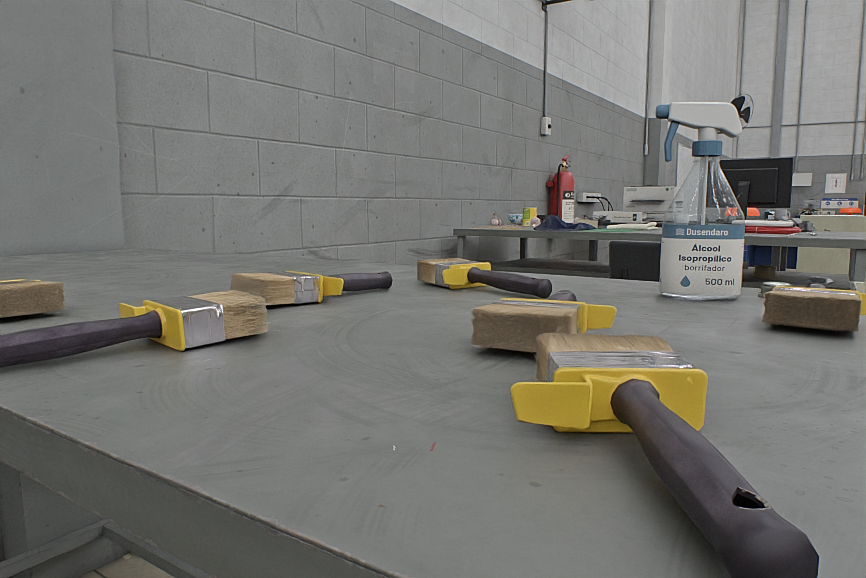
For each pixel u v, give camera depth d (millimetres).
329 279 706
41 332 421
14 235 1389
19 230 1397
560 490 239
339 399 353
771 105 10864
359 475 253
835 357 449
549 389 283
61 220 1473
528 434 299
